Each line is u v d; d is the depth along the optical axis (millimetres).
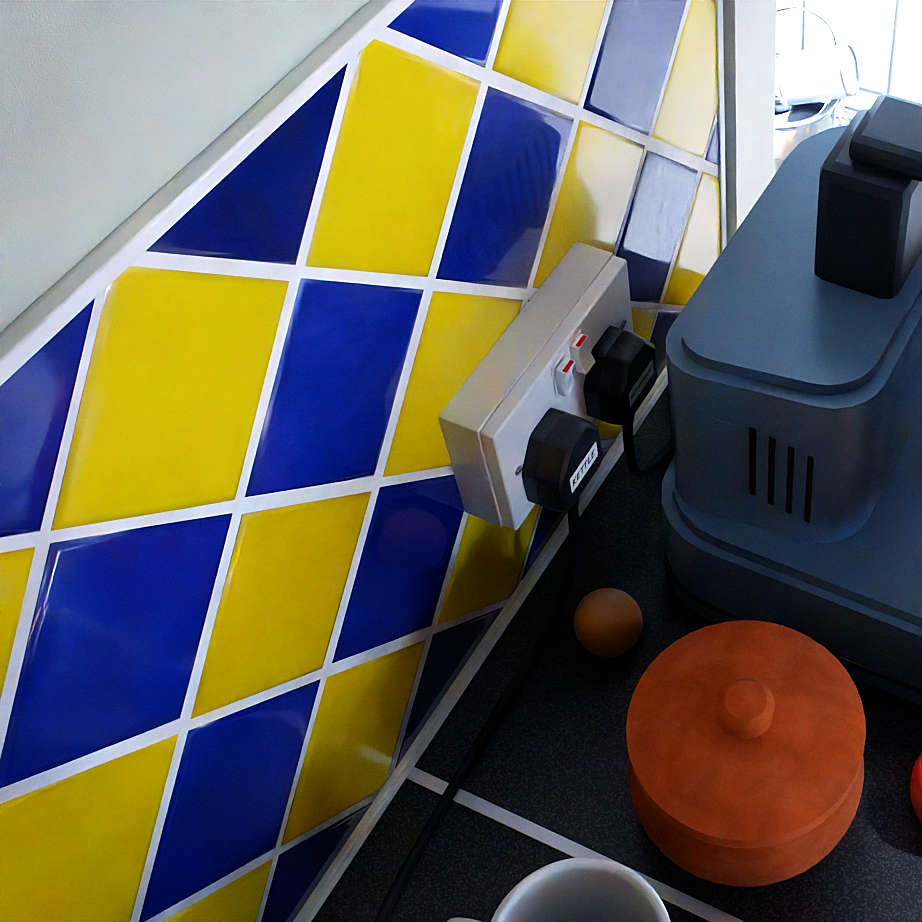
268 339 539
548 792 787
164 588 531
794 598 778
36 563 463
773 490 740
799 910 744
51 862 523
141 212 458
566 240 761
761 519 775
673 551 817
